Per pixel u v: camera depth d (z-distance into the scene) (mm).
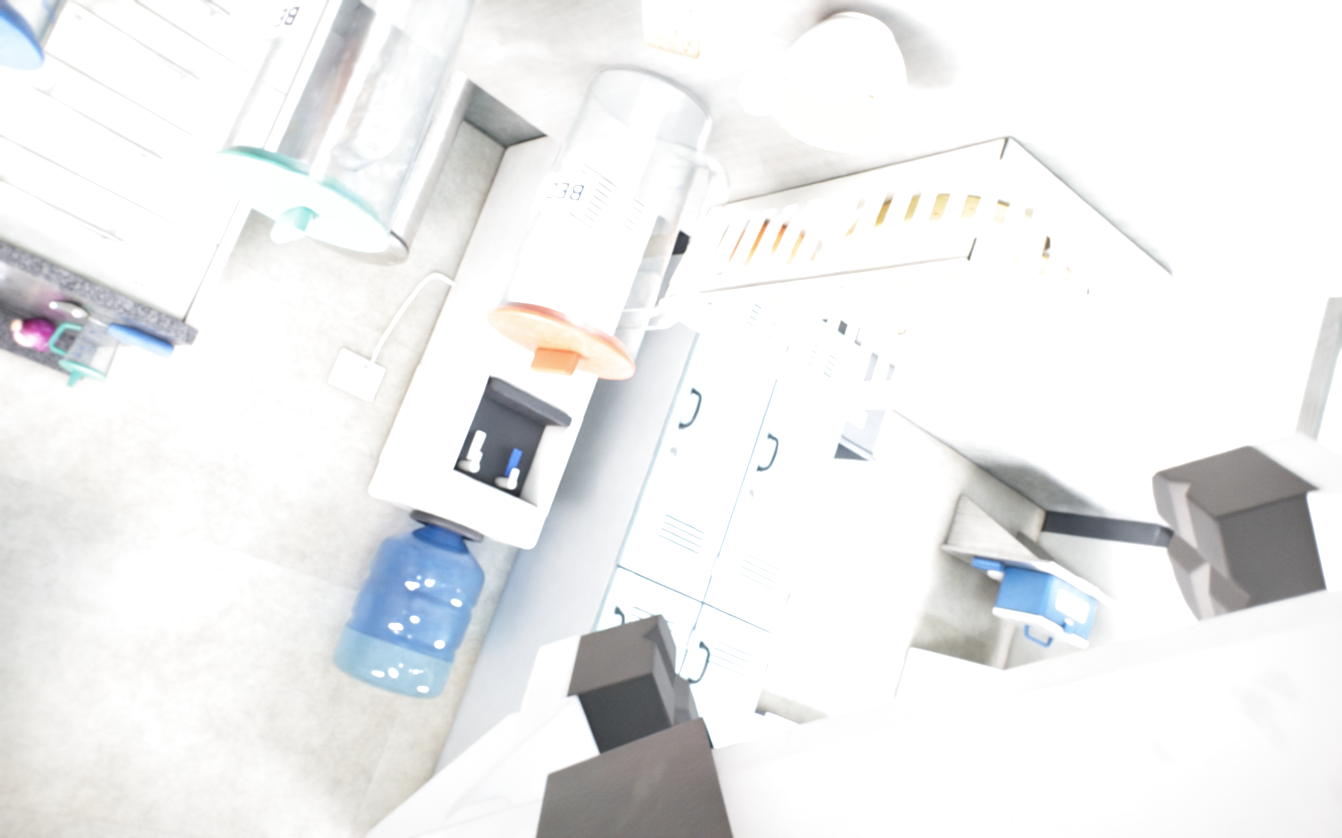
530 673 2885
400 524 2930
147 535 2564
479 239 2920
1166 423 3367
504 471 2809
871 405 878
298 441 2759
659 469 2873
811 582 3881
